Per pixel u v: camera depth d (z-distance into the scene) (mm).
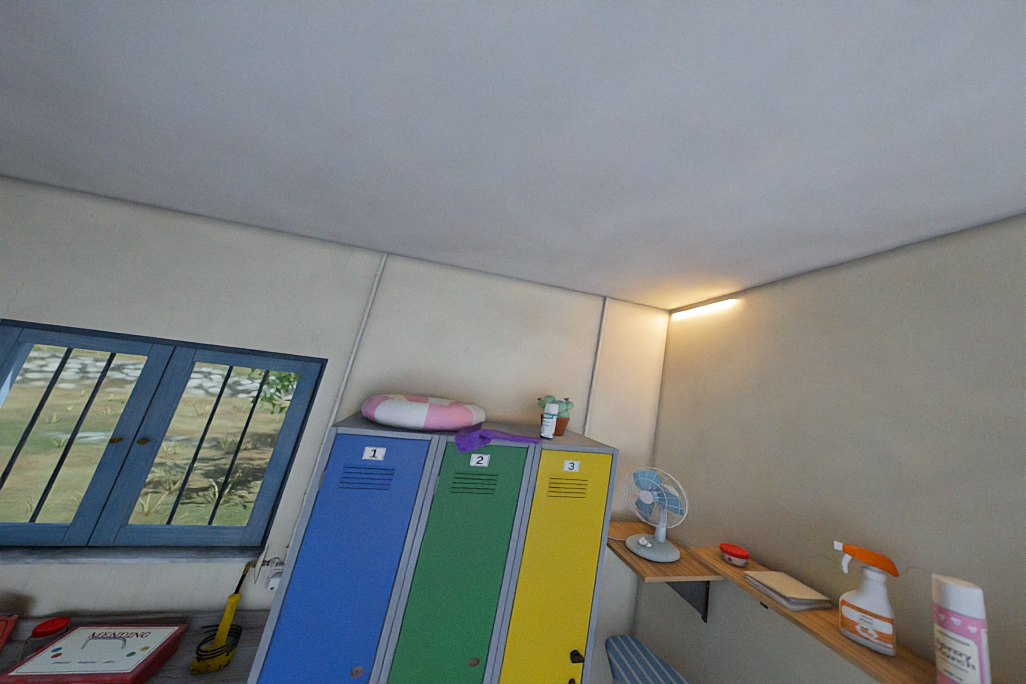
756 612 962
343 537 817
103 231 1133
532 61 490
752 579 864
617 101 539
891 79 455
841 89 476
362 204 982
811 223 807
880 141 554
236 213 1154
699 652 1091
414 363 1328
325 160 790
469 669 842
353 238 1251
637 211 845
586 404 1492
